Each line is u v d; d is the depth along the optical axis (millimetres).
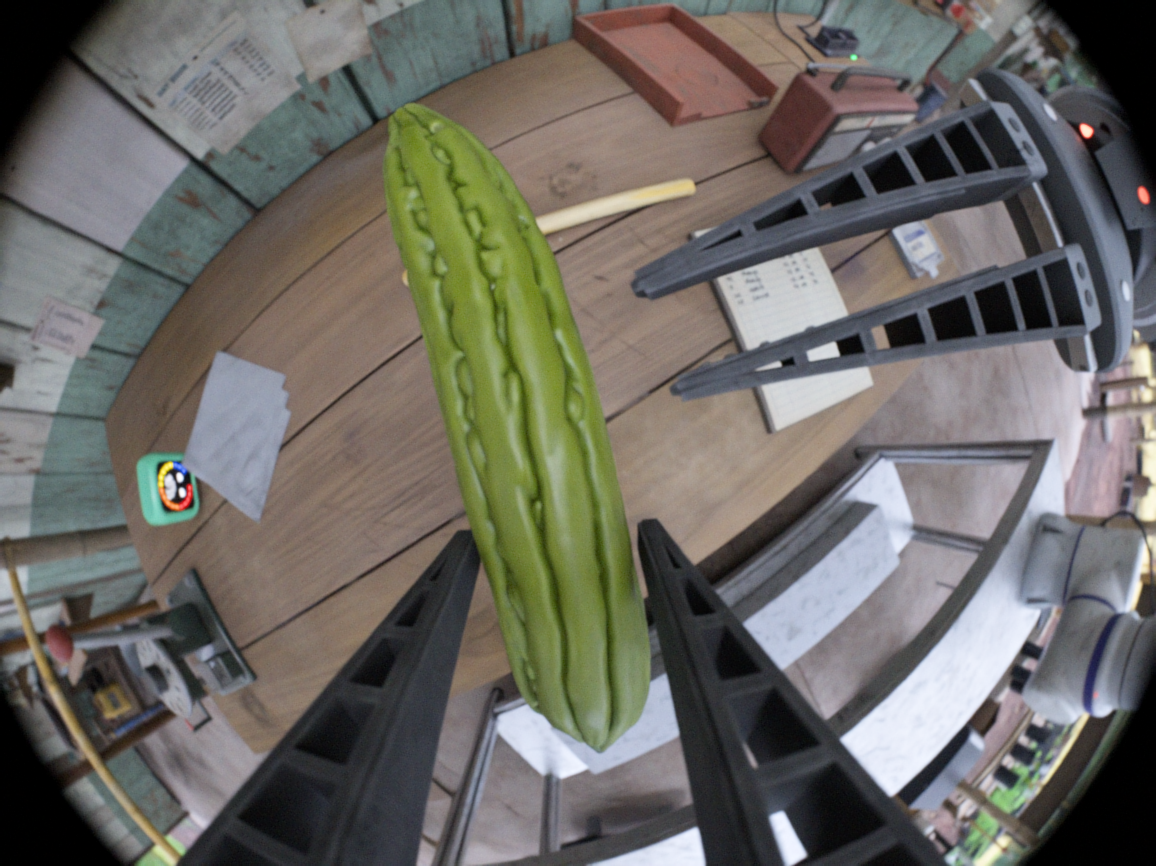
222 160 259
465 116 373
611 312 359
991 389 1148
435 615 61
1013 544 337
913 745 315
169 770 903
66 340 191
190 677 239
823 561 848
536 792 1031
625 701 73
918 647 357
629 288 361
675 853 306
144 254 255
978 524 1109
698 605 63
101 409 332
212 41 115
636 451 352
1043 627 866
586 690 69
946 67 946
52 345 166
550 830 650
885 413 1129
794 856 299
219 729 995
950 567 1097
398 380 353
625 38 381
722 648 54
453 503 348
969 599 339
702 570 1093
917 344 55
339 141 370
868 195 54
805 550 944
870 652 1075
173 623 236
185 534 338
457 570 76
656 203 368
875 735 319
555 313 80
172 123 159
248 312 356
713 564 1094
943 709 319
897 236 359
